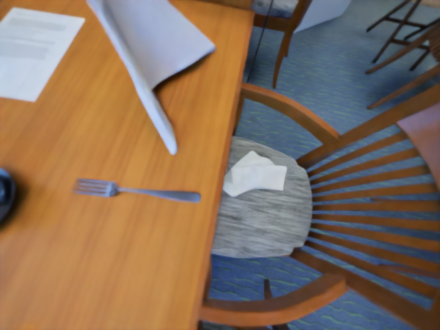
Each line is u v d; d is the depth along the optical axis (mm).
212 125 297
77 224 234
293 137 1161
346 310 848
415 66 1392
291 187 537
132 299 209
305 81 1334
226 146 285
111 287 212
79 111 292
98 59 332
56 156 263
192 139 286
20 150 263
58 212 237
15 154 261
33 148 266
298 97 1278
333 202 1026
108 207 243
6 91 297
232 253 472
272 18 900
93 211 240
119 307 206
